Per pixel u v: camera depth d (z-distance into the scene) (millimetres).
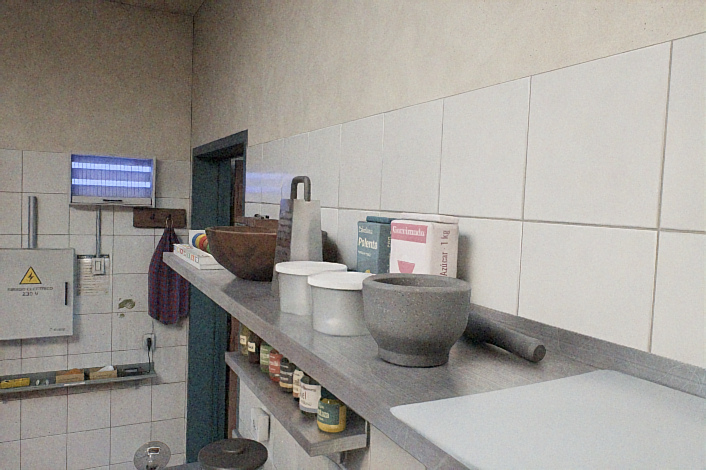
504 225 812
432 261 823
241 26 2107
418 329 602
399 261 880
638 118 621
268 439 1769
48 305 2639
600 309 663
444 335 611
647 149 611
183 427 3078
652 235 604
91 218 2798
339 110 1324
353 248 1247
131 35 2826
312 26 1479
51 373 2761
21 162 2645
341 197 1305
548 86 739
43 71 2663
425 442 450
